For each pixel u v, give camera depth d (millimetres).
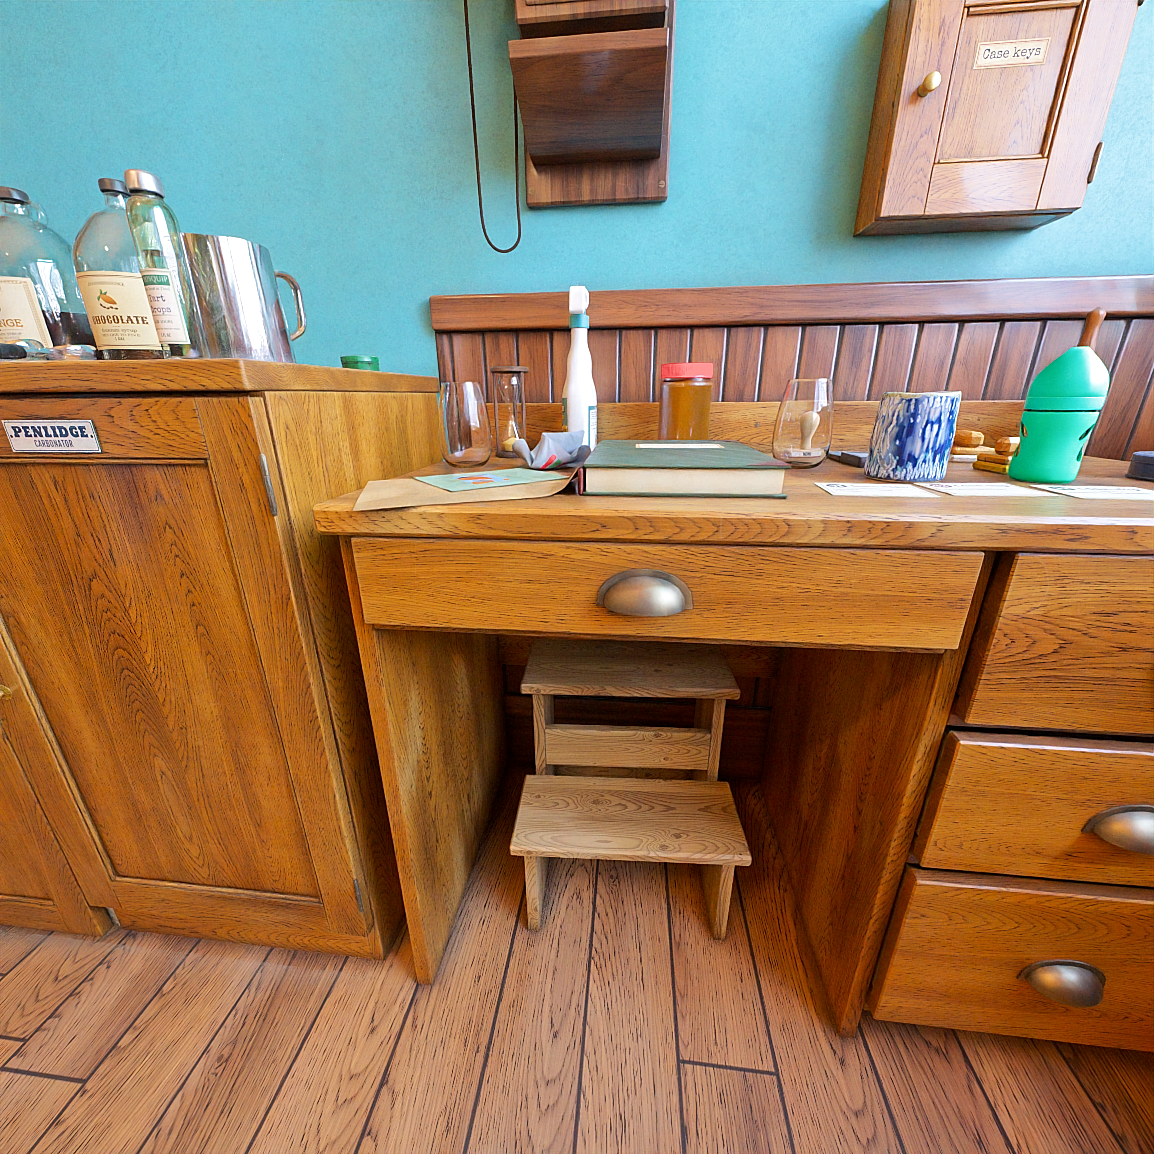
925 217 741
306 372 580
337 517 500
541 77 676
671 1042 712
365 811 744
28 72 874
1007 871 561
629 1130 627
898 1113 640
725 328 886
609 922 875
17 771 727
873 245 825
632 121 727
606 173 814
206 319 572
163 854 767
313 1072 683
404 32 797
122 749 699
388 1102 654
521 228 872
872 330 862
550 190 830
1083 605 453
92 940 852
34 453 548
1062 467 577
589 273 884
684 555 478
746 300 852
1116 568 439
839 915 727
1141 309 796
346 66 821
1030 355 850
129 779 718
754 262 851
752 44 756
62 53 858
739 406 894
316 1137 623
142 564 591
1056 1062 688
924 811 589
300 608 587
